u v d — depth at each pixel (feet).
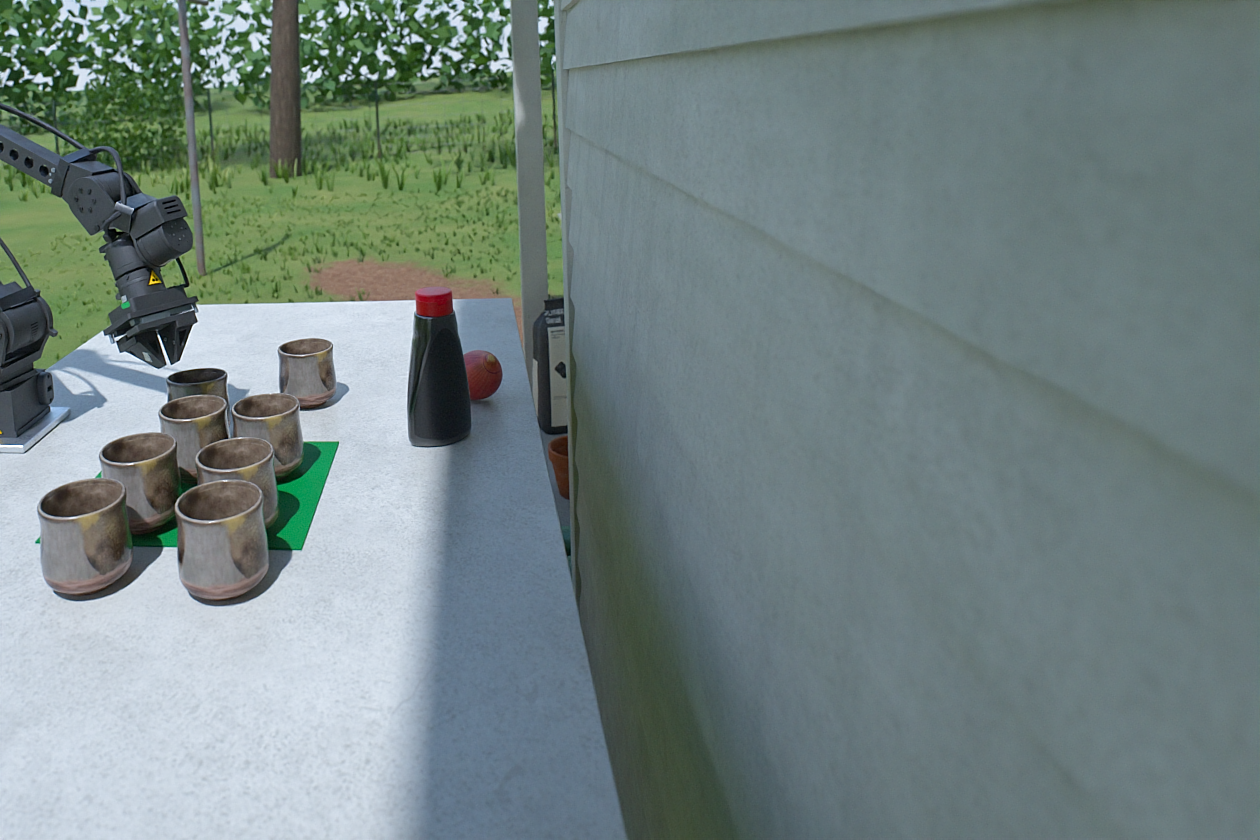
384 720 1.955
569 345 5.476
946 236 0.980
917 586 1.058
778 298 1.605
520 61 9.235
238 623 2.351
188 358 4.808
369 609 2.385
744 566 1.902
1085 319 0.749
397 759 1.837
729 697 2.047
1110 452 0.758
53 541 2.463
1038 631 0.834
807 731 1.515
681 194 2.408
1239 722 0.607
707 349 2.182
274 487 2.806
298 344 4.118
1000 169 0.885
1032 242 0.827
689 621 2.429
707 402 2.150
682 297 2.323
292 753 1.870
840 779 1.379
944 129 0.998
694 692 2.333
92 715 2.018
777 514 1.632
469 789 1.746
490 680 2.068
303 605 2.420
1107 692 0.740
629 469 3.419
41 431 3.747
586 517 5.128
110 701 2.063
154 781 1.810
